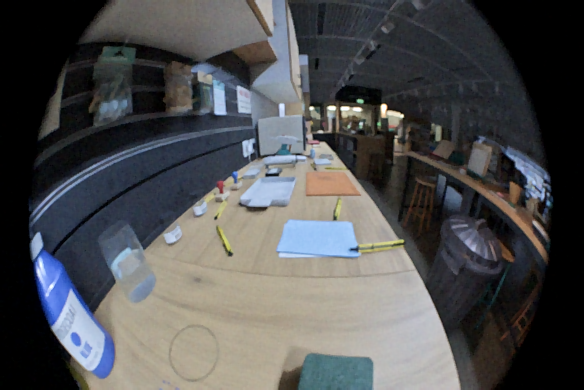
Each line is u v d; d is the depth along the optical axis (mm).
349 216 382
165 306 181
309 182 605
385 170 4387
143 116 266
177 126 397
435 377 70
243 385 109
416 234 1696
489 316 437
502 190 515
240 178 725
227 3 171
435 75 3107
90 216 144
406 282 198
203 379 106
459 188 3059
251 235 343
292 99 1646
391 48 2752
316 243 299
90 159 128
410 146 6556
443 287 586
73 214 93
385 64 3933
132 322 137
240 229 365
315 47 3608
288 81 940
